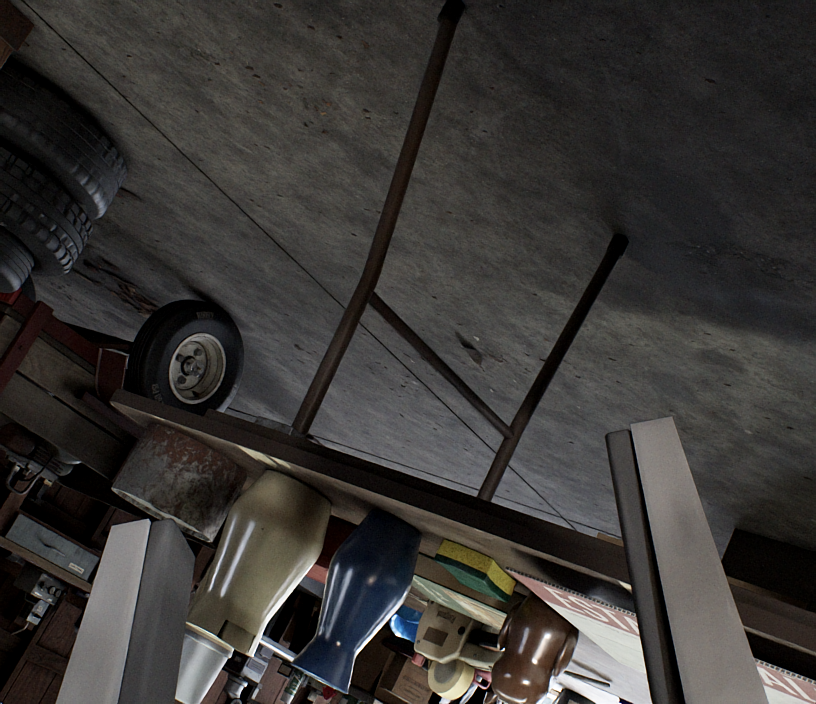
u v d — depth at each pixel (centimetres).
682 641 8.4
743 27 172.9
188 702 193.6
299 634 838.7
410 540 159.3
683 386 296.3
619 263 254.1
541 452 401.6
